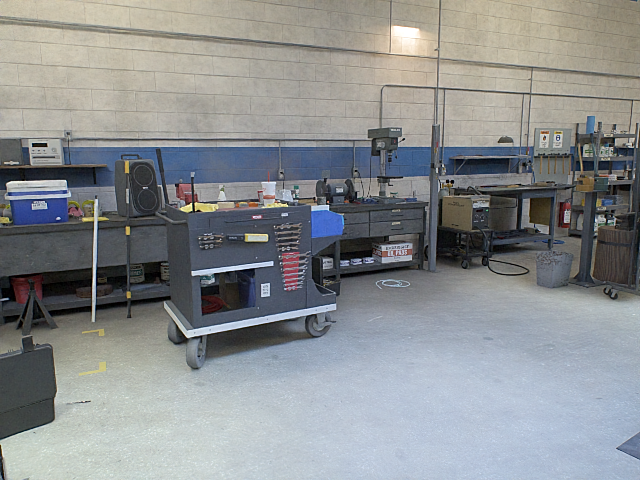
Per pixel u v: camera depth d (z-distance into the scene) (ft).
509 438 7.624
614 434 7.706
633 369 10.003
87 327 12.766
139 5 15.705
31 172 15.119
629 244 16.219
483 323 12.790
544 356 10.682
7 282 15.285
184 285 10.382
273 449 7.396
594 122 24.755
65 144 15.399
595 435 7.684
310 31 18.277
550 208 22.031
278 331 12.347
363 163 20.088
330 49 18.725
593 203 16.194
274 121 18.202
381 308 14.113
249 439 7.662
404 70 20.260
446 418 8.217
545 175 24.590
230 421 8.186
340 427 7.976
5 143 14.049
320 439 7.645
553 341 11.526
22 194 12.846
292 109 18.432
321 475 6.786
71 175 15.601
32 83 14.784
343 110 19.343
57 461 7.153
